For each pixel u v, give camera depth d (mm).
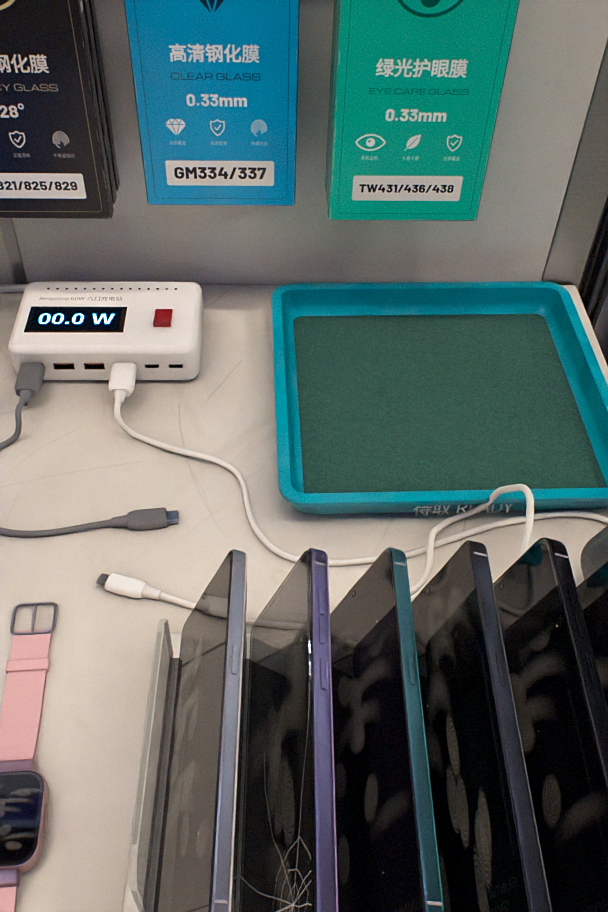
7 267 626
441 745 355
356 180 511
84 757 397
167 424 540
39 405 549
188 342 547
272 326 574
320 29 510
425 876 288
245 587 367
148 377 559
